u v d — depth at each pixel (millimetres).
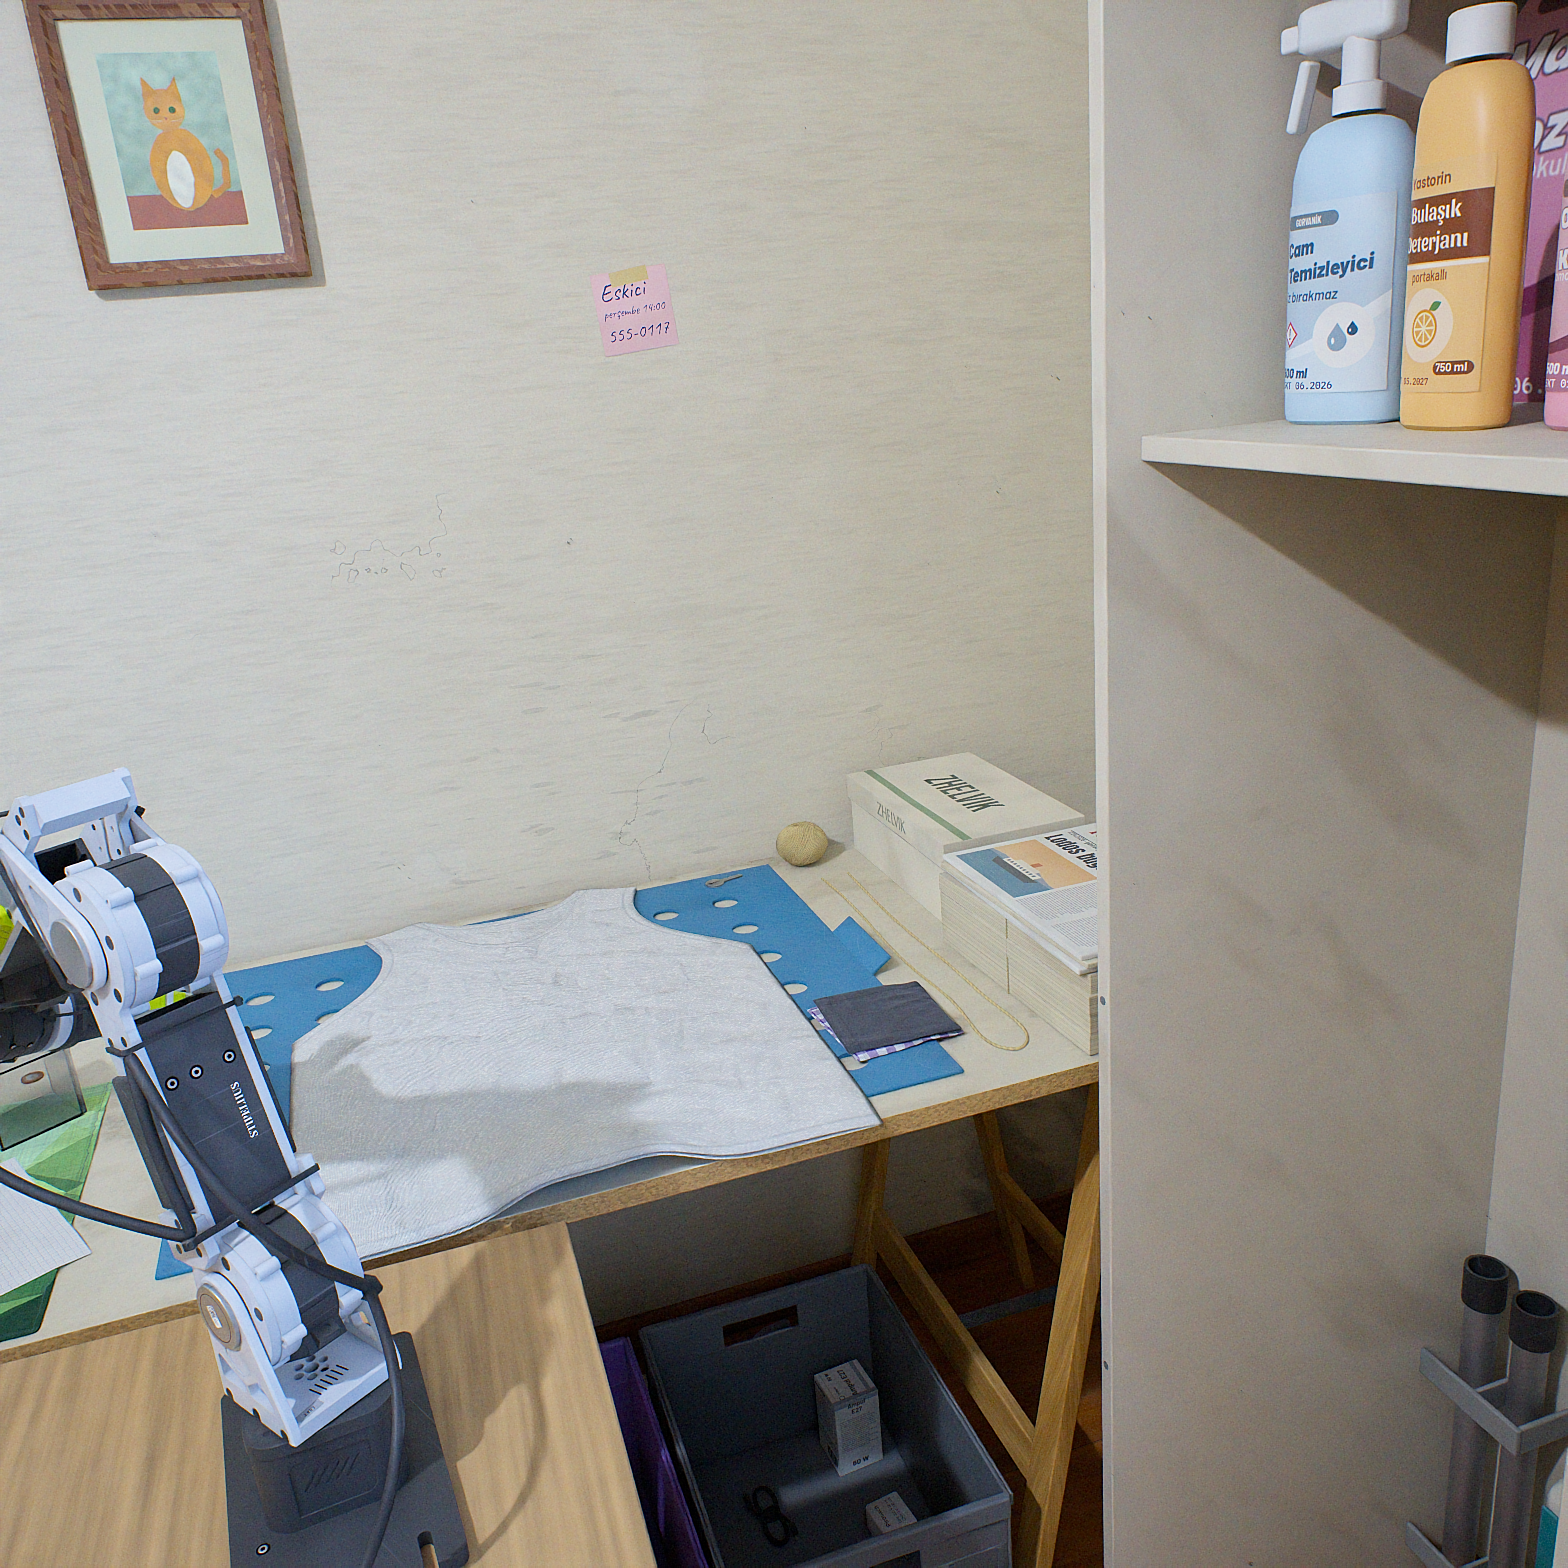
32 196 1367
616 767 1733
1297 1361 1337
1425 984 1251
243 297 1452
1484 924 1254
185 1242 746
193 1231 751
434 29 1440
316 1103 1276
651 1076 1269
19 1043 986
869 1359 1820
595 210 1541
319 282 1472
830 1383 1746
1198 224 969
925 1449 1657
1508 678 1180
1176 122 942
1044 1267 2109
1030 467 1804
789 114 1581
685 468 1656
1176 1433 1310
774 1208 2000
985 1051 1281
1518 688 1187
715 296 1611
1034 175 1695
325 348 1491
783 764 1807
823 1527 1670
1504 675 1178
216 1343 795
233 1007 802
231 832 1602
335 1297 788
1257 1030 1199
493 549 1609
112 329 1421
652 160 1546
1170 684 1069
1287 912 1173
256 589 1537
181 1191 766
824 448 1705
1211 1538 1369
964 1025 1332
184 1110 773
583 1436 857
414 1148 1184
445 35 1445
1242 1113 1221
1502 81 771
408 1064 1332
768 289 1628
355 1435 791
